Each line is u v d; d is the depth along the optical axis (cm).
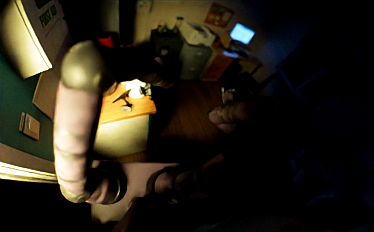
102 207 44.9
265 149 20.4
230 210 165.0
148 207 50.9
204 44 150.2
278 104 18.7
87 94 14.8
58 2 16.7
